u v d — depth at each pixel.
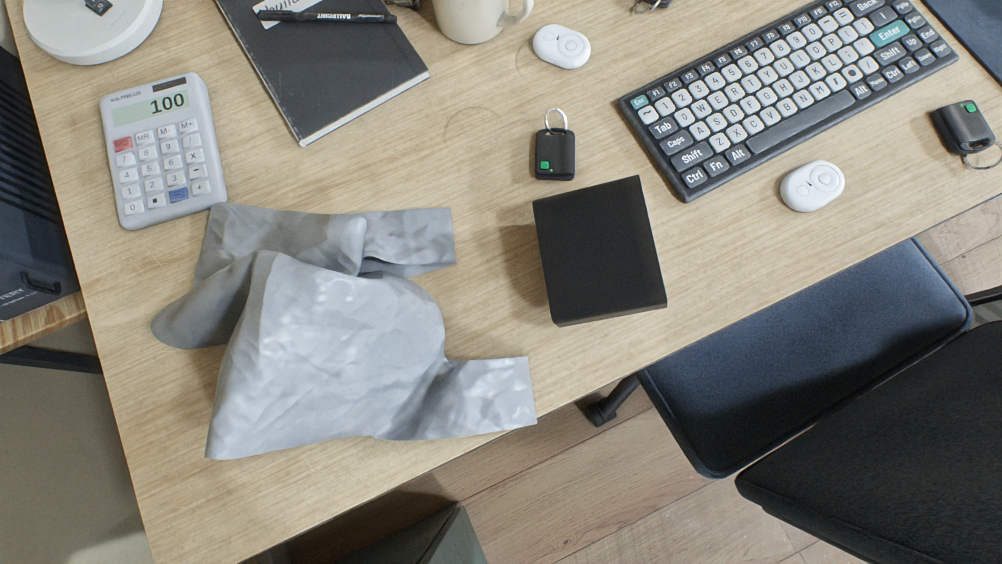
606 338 0.464
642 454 1.139
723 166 0.486
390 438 0.437
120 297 0.488
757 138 0.492
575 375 0.457
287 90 0.523
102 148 0.528
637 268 0.409
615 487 1.124
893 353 0.726
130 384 0.467
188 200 0.496
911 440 0.514
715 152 0.493
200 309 0.400
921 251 0.771
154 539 0.434
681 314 0.467
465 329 0.470
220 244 0.482
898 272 0.751
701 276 0.475
